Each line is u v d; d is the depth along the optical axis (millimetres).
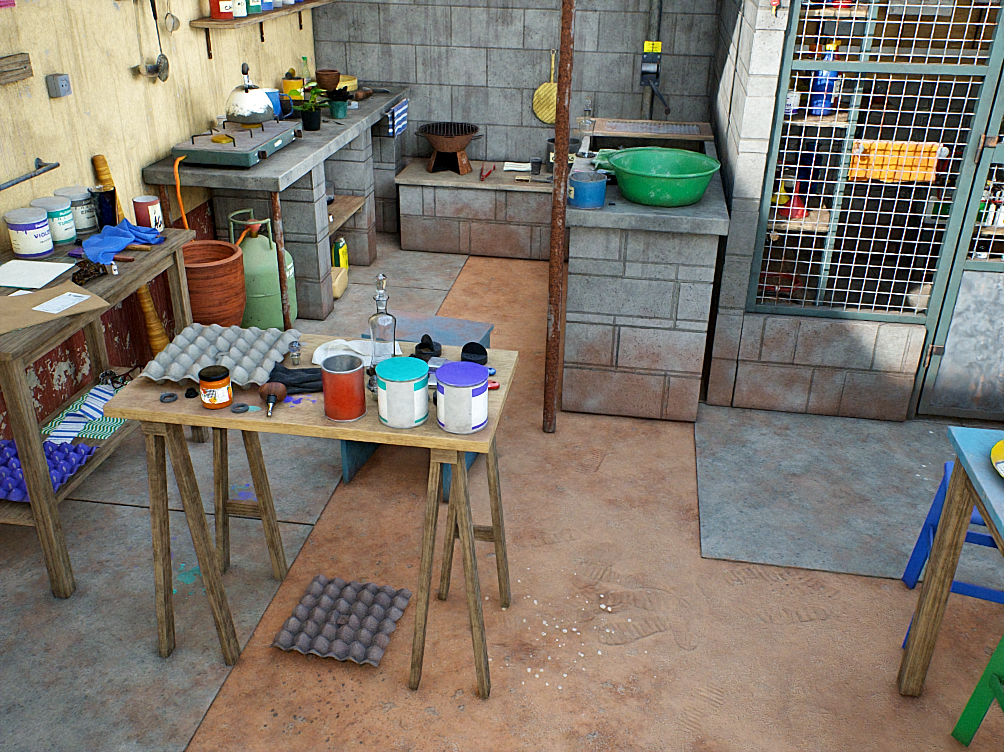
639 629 2565
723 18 4621
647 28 5062
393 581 2728
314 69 5415
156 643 2477
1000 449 1992
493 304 4648
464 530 2105
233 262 3502
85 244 2917
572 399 3627
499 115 5387
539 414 3644
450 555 2572
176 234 3059
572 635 2539
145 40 3609
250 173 3610
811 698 2355
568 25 2867
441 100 5400
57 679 2360
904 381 3544
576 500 3118
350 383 1978
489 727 2251
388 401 1971
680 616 2616
